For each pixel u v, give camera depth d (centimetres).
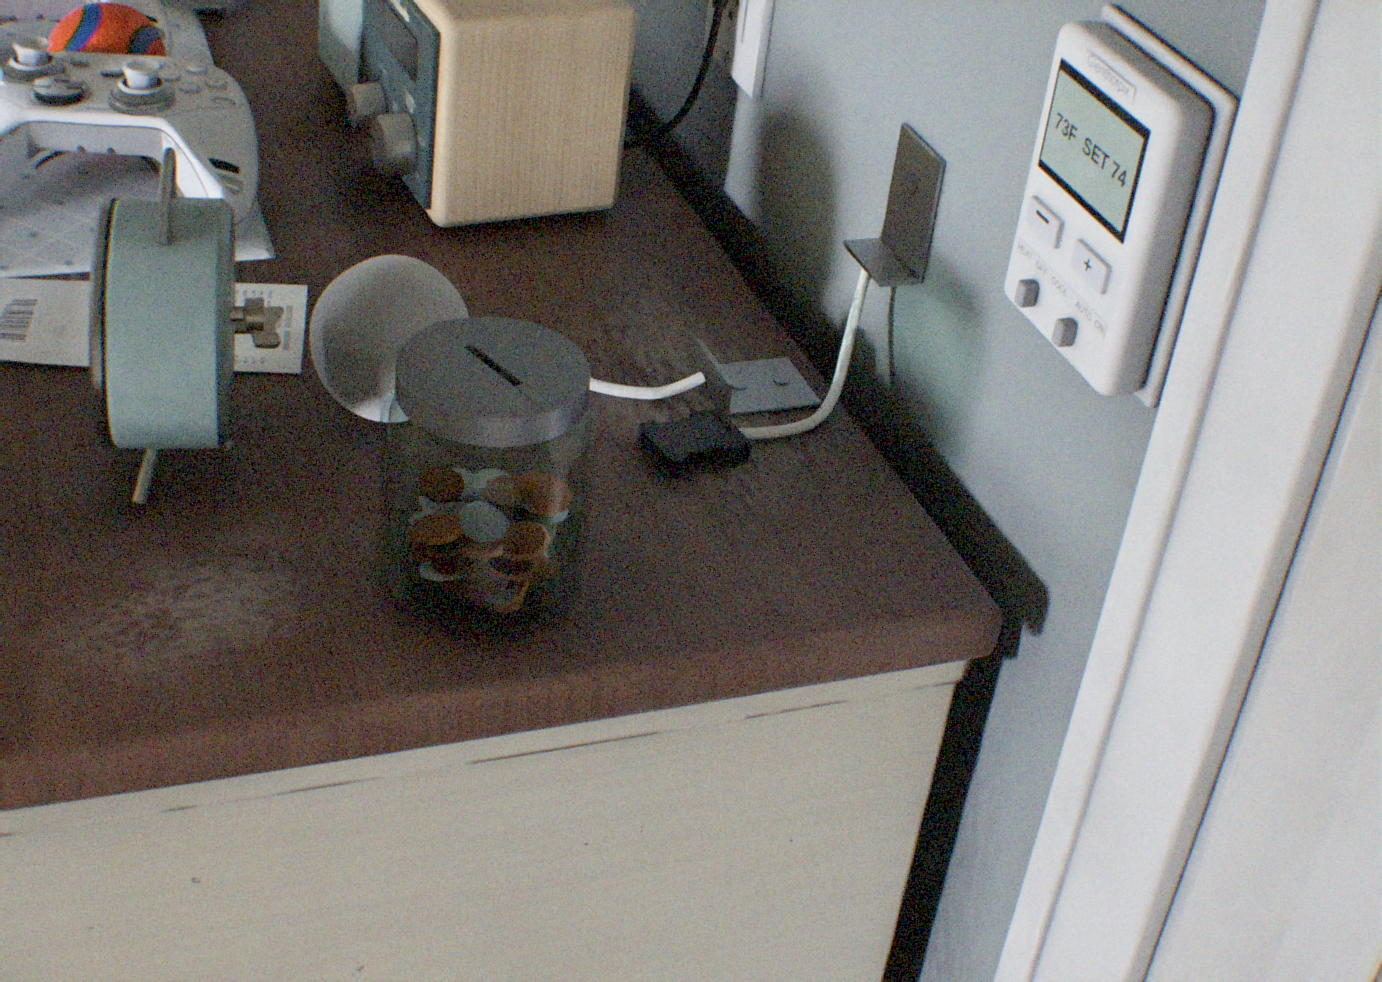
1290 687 71.0
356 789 76.9
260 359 89.9
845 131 96.0
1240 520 68.4
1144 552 73.2
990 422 86.3
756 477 87.1
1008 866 89.1
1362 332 62.8
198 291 75.6
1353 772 75.6
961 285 87.3
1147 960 78.6
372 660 74.3
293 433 85.8
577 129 101.3
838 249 98.2
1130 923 77.7
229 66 116.0
